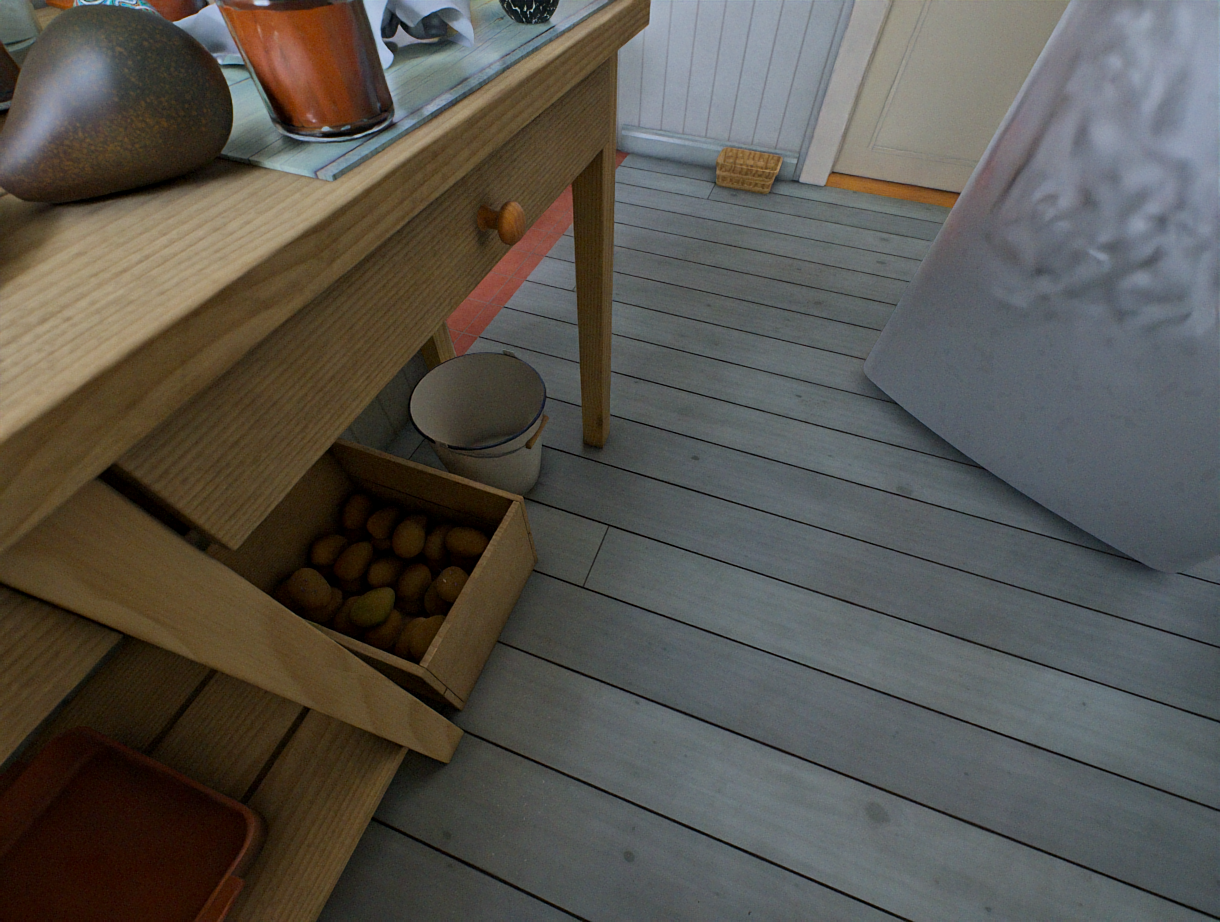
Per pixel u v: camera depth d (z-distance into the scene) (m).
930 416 1.176
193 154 0.257
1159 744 0.831
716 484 1.128
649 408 1.264
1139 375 0.832
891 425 1.247
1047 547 1.050
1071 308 0.862
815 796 0.777
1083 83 0.740
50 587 0.217
